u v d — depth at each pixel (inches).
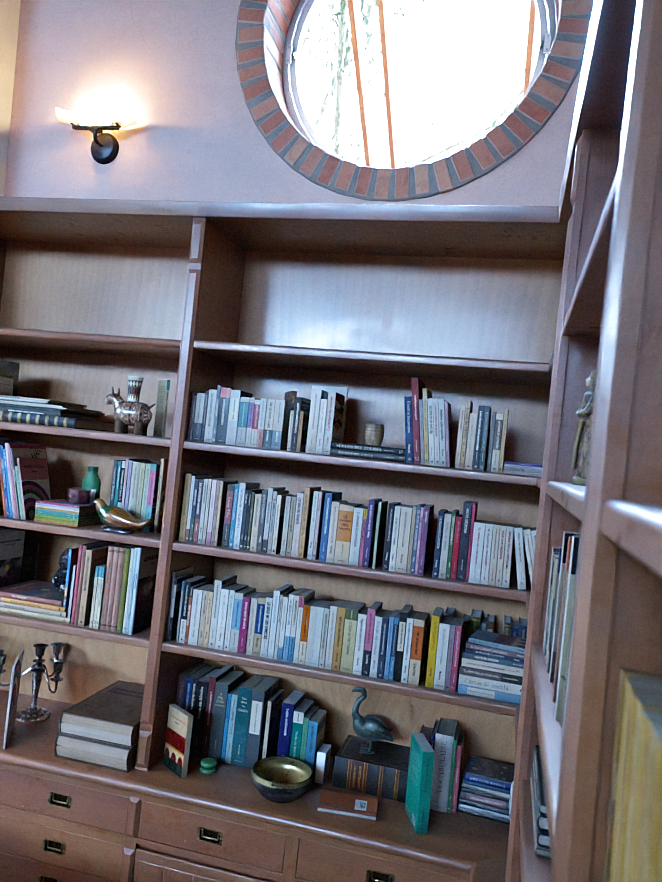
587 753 22.61
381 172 102.80
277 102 106.98
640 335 22.86
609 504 21.44
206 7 111.16
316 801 89.19
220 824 87.52
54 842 93.35
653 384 22.72
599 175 59.25
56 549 114.05
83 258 114.63
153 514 99.94
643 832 17.76
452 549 85.34
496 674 83.63
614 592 22.58
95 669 111.66
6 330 100.87
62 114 111.25
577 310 49.71
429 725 99.01
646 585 22.57
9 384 104.75
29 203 98.95
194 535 93.52
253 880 86.28
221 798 87.62
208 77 110.71
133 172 113.32
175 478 92.74
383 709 100.61
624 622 22.69
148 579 97.82
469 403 85.45
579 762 22.66
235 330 106.75
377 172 103.01
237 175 109.04
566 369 59.34
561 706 40.88
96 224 102.56
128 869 89.85
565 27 97.33
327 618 88.74
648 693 20.31
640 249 22.73
